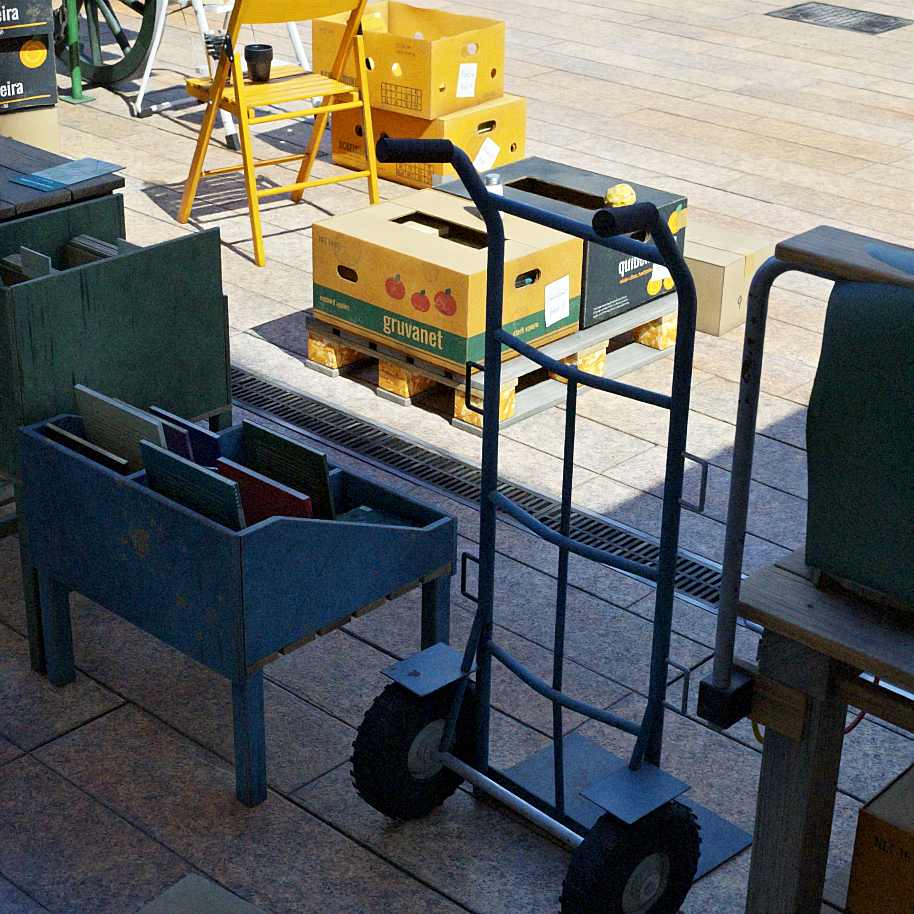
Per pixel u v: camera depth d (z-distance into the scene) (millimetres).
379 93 5853
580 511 3908
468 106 5902
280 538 2790
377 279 4284
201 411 3372
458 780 2950
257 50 5338
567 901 2529
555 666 2698
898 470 1791
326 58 5944
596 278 4434
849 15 8512
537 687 2725
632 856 2526
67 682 3260
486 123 5960
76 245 3343
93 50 7031
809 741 2121
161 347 3250
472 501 3942
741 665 2145
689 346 2346
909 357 1740
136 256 3143
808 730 2116
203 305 3294
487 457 2697
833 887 2447
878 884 2219
